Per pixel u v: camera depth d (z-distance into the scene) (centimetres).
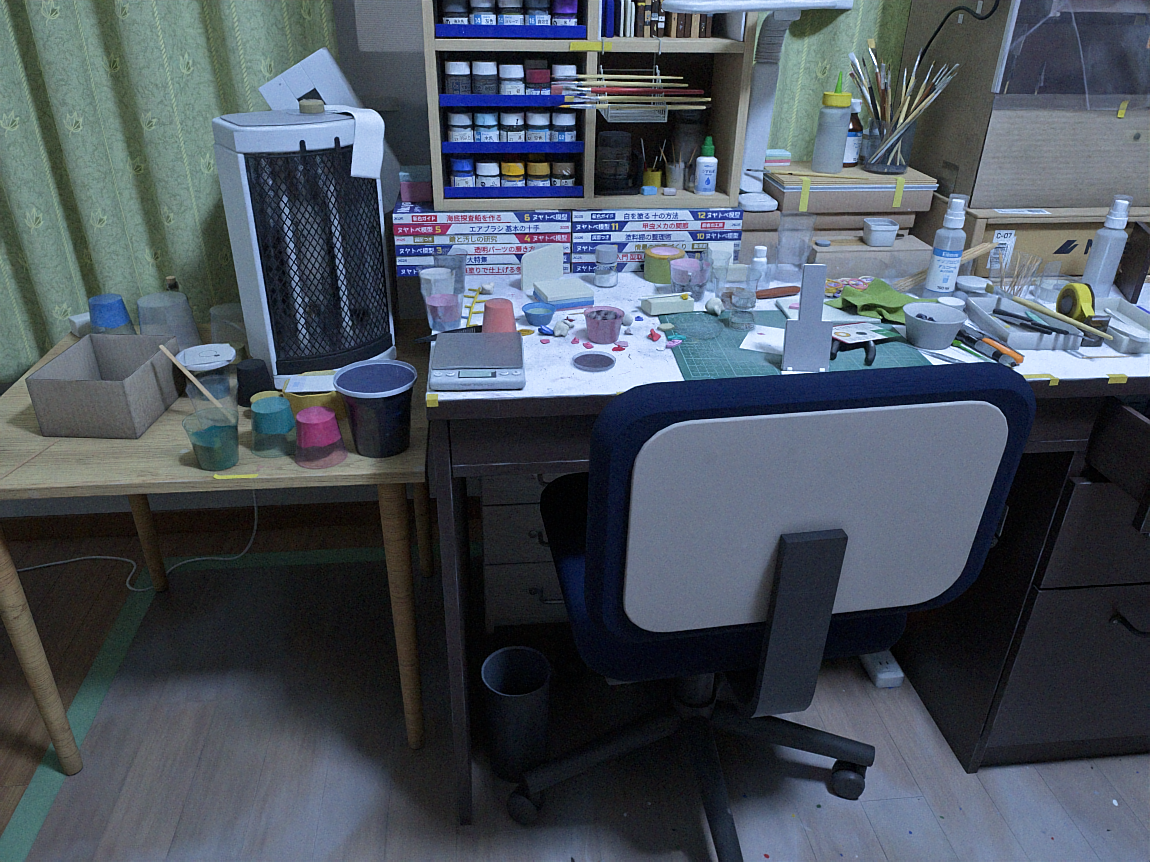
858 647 103.2
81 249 155.2
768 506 82.7
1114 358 104.5
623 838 125.1
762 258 127.1
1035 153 122.2
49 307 152.8
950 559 91.0
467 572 155.9
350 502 190.8
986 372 80.9
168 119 141.2
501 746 129.6
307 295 123.0
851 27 146.0
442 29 113.6
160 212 148.8
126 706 145.7
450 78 117.6
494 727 128.5
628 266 130.4
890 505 85.4
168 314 134.4
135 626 163.1
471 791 129.6
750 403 76.9
